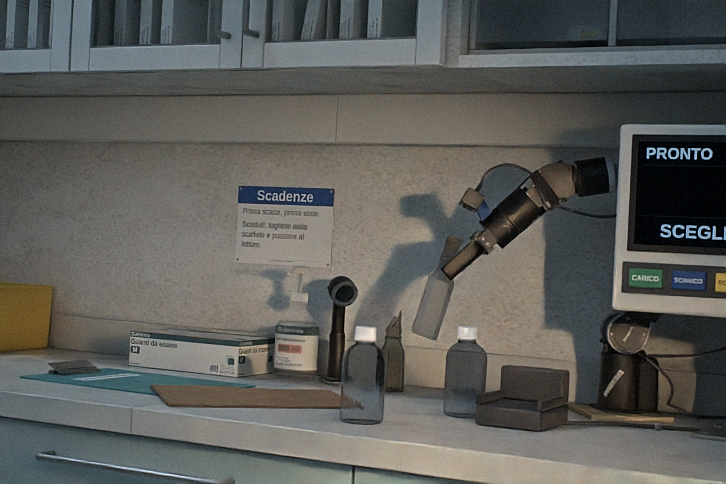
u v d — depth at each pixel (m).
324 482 1.799
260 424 1.821
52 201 2.801
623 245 1.888
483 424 1.906
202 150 2.628
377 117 2.391
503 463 1.655
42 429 2.028
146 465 1.937
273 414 1.919
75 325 2.737
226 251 2.596
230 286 2.590
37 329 2.711
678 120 2.139
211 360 2.399
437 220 2.389
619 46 1.921
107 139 2.673
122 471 1.908
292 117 2.473
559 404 1.931
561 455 1.671
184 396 2.032
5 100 2.799
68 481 2.002
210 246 2.614
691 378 2.149
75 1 2.299
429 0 1.987
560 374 1.948
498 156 2.338
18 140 2.818
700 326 2.167
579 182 2.075
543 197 2.069
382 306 2.436
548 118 2.241
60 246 2.788
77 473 1.995
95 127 2.687
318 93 2.441
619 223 1.891
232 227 2.591
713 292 1.824
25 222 2.834
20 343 2.668
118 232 2.719
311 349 2.386
